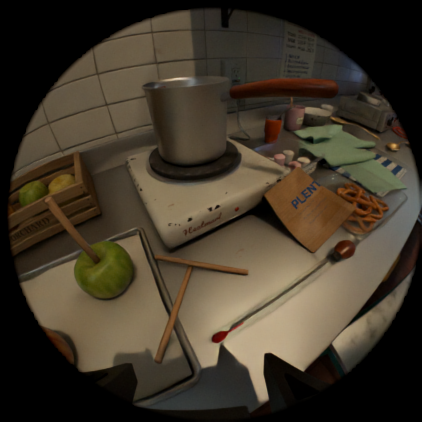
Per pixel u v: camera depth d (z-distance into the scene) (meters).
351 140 0.591
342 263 0.266
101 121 0.448
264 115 0.692
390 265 0.255
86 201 0.329
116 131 0.484
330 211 0.295
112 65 0.383
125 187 0.436
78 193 0.312
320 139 0.548
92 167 0.477
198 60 0.479
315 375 0.773
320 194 0.311
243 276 0.260
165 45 0.414
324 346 0.188
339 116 0.850
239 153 0.386
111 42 0.345
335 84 0.187
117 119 0.467
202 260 0.282
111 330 0.206
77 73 0.349
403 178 0.437
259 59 0.567
